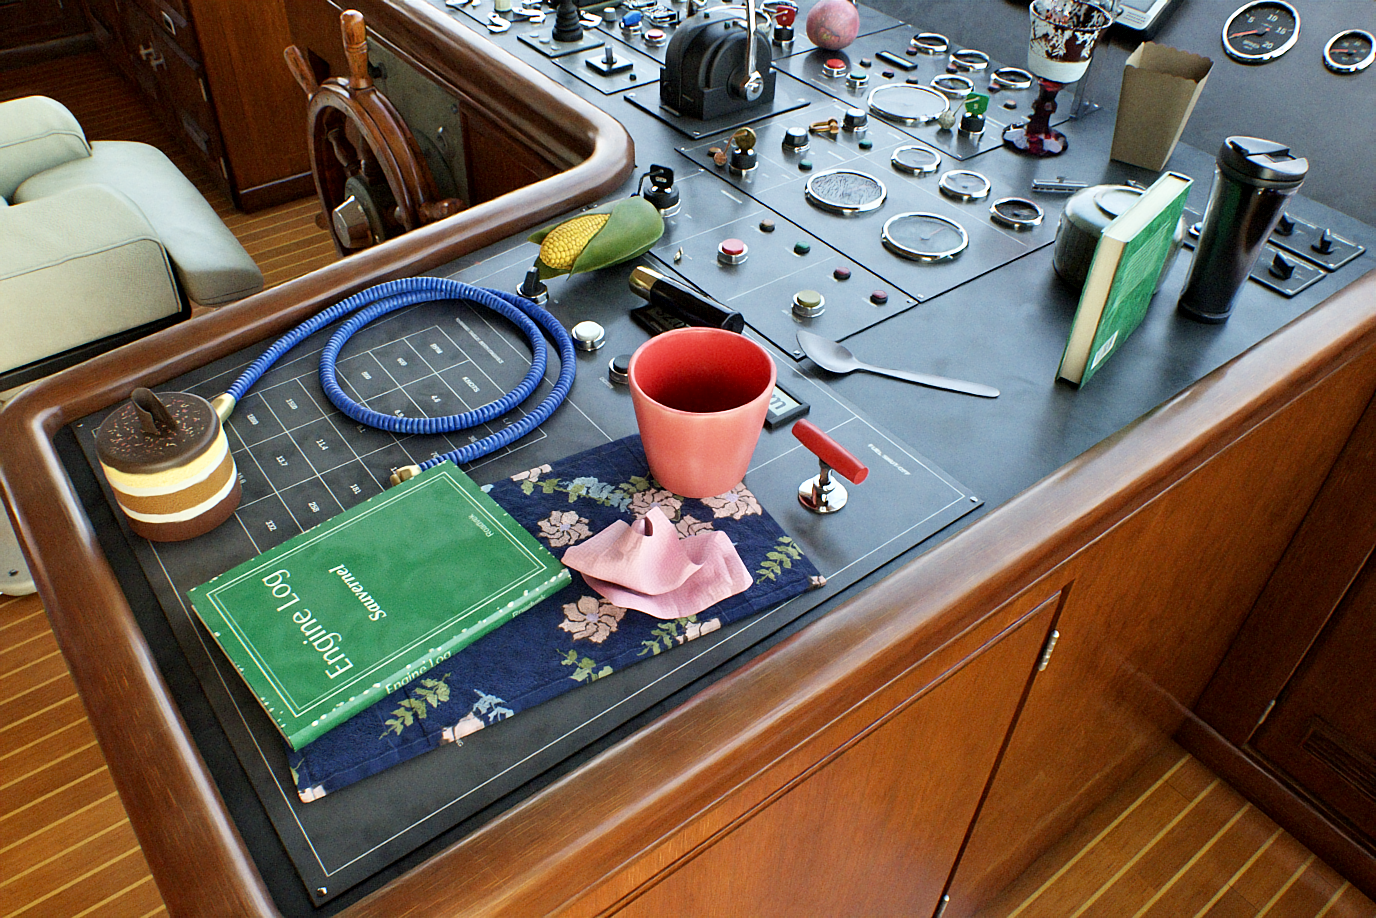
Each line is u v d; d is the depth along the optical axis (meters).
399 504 0.788
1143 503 0.912
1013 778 1.203
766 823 0.800
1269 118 1.291
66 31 3.720
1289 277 1.092
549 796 0.611
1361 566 1.380
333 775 0.639
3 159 1.812
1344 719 1.484
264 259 2.775
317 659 0.682
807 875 0.933
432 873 0.574
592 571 0.736
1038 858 1.585
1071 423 0.914
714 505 0.820
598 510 0.813
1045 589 0.900
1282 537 1.400
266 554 0.748
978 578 0.751
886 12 1.645
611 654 0.712
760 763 0.709
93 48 3.796
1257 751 1.644
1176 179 0.940
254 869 0.581
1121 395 0.945
